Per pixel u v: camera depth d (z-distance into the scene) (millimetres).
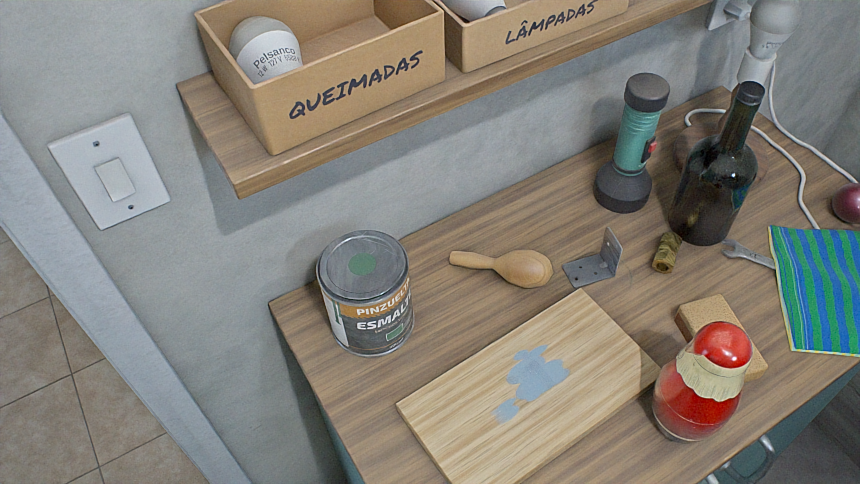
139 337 789
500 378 795
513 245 942
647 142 886
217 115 583
